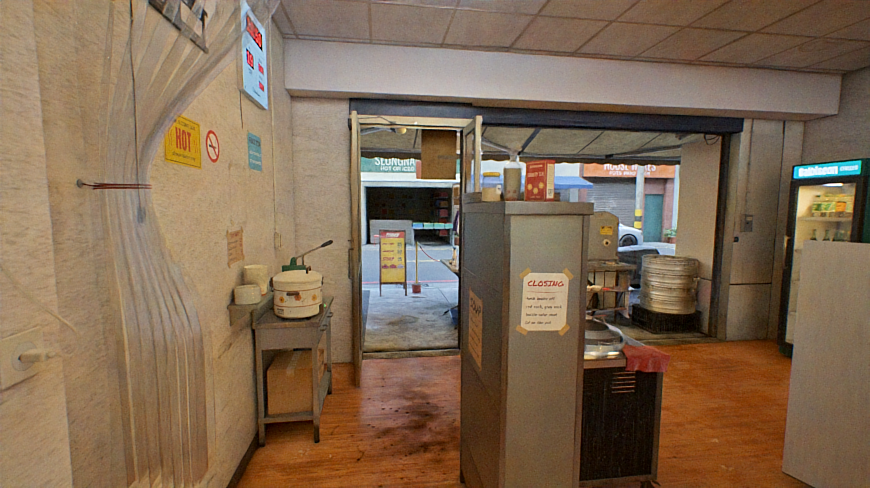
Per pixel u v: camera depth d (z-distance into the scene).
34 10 0.895
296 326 2.397
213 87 1.860
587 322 2.287
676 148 6.593
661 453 2.411
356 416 2.819
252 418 2.388
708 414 2.873
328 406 2.958
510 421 1.430
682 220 5.089
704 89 3.804
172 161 1.483
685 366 3.751
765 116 4.155
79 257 1.023
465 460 2.023
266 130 2.729
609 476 1.970
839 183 3.481
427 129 3.997
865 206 3.344
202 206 1.736
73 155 1.006
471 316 1.860
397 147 6.445
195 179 1.671
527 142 6.408
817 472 2.039
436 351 4.102
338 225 3.666
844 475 1.945
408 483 2.136
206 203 1.776
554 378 1.439
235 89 2.145
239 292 2.184
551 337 1.422
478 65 3.477
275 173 2.908
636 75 3.693
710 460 2.346
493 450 1.515
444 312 5.544
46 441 0.742
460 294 4.100
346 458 2.346
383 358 3.904
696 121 4.144
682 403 3.034
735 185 4.325
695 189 4.876
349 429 2.653
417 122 3.637
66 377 0.978
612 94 3.677
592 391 1.913
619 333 2.062
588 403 1.916
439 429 2.659
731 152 4.371
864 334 1.864
